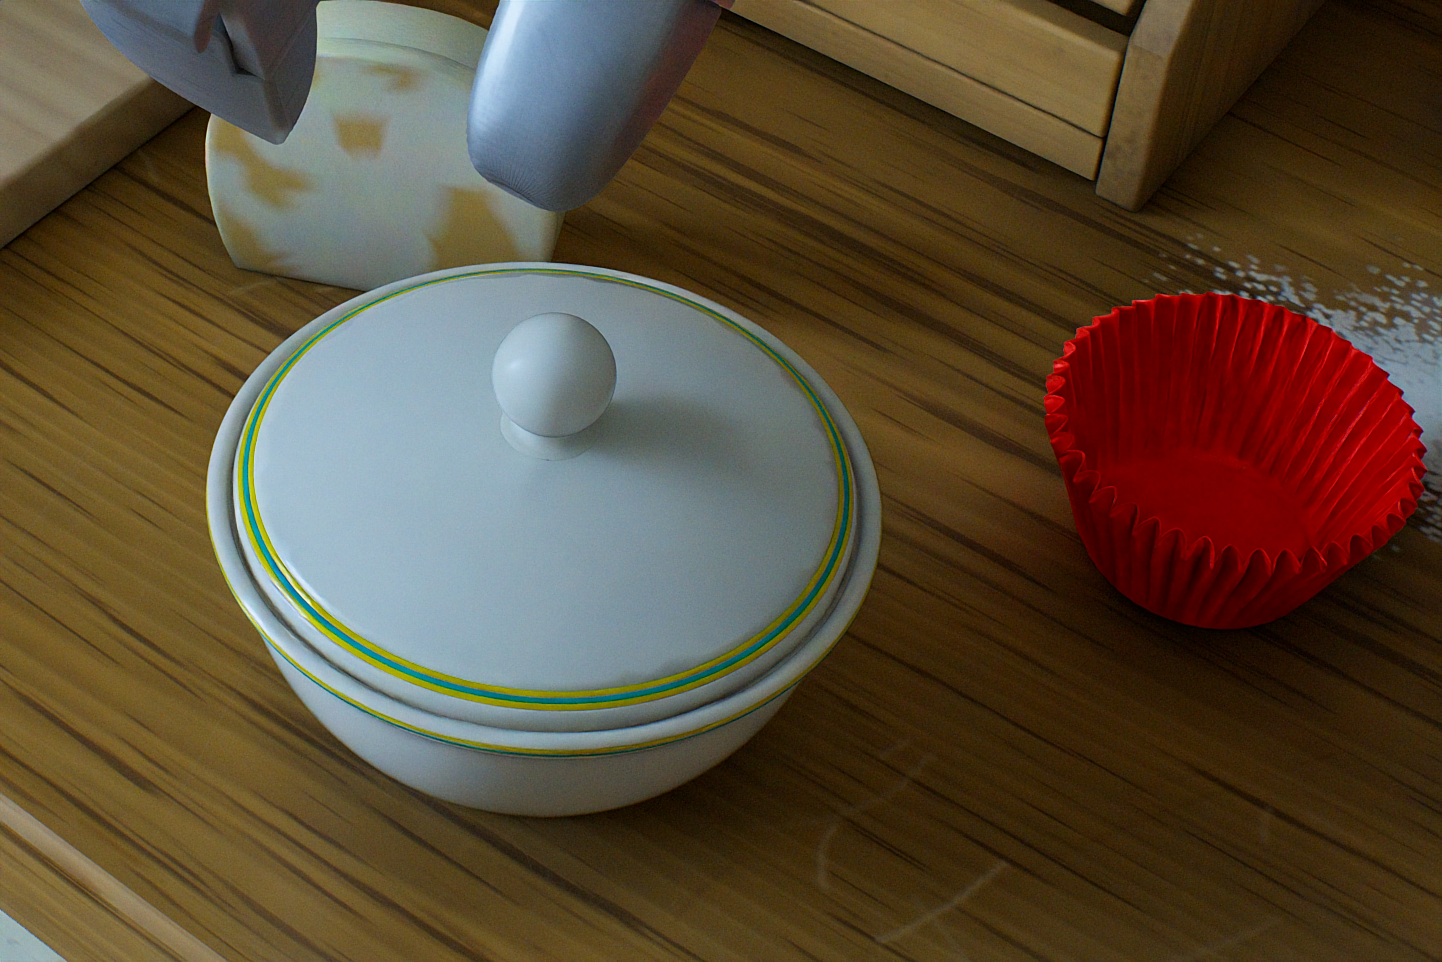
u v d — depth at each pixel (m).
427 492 0.427
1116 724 0.479
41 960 0.554
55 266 0.580
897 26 0.617
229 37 0.265
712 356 0.458
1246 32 0.610
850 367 0.557
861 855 0.457
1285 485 0.524
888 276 0.580
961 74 0.612
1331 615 0.500
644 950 0.441
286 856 0.457
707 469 0.432
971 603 0.504
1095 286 0.578
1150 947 0.440
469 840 0.460
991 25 0.598
